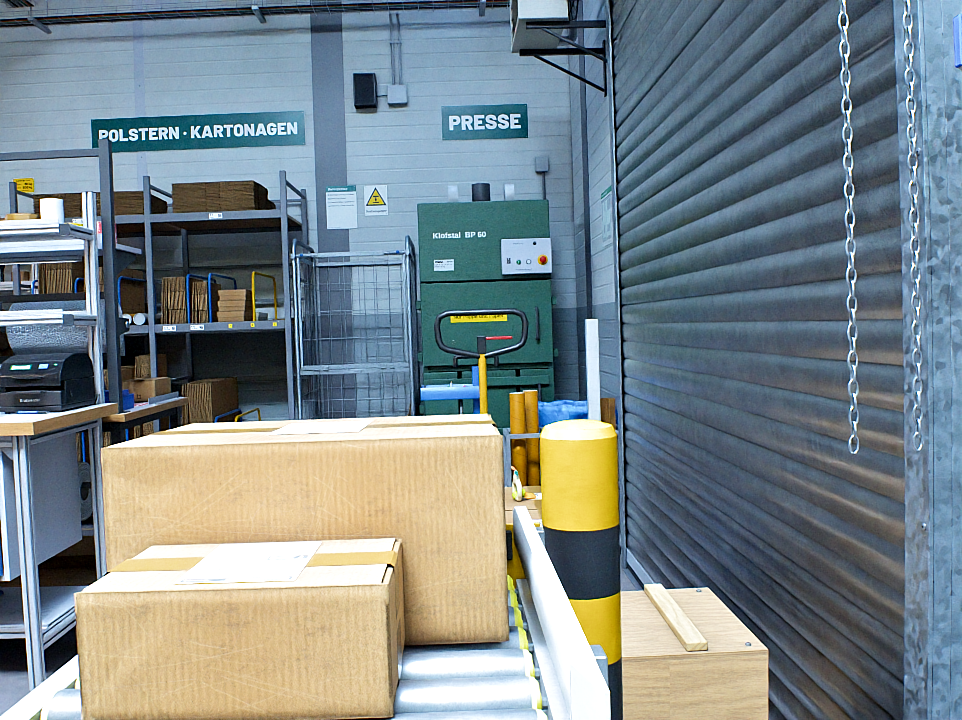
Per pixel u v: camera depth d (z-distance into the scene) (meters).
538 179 6.222
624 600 1.952
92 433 3.299
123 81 6.137
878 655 1.613
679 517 3.096
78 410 3.061
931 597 1.401
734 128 2.349
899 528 1.523
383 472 0.895
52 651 3.224
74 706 0.775
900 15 1.422
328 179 6.189
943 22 1.367
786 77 1.971
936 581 1.400
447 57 6.176
